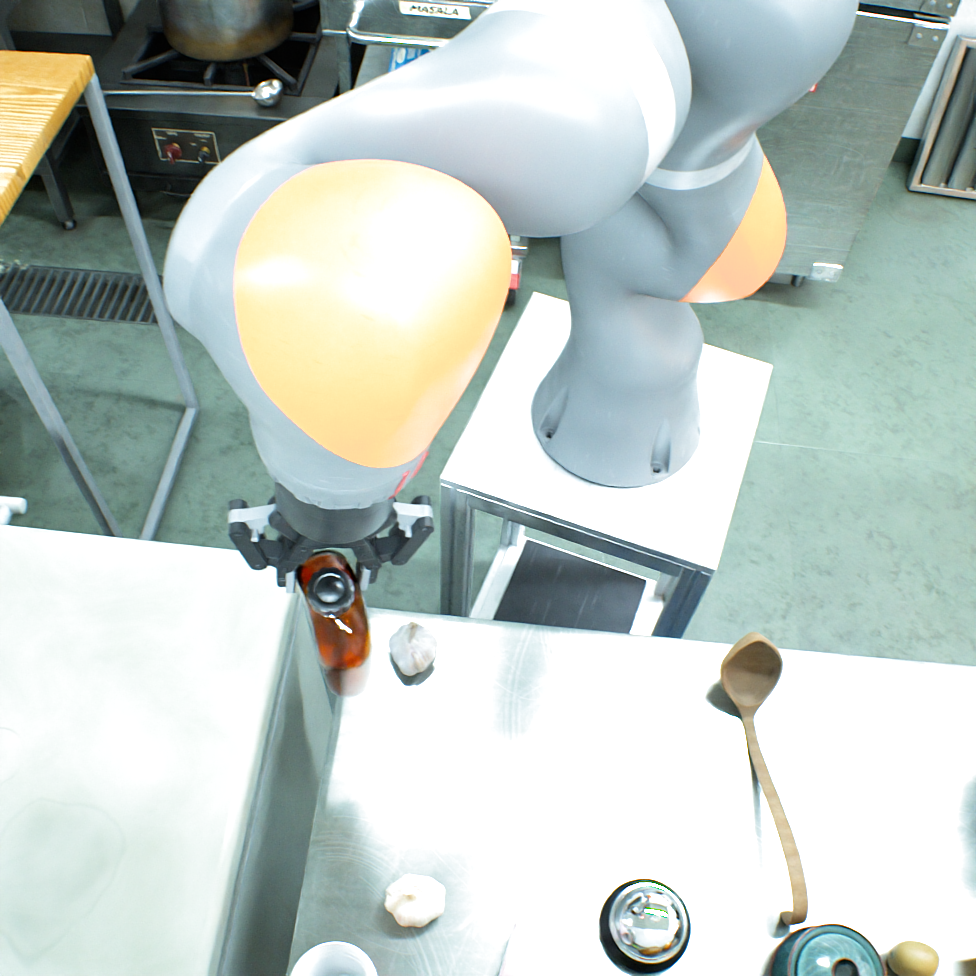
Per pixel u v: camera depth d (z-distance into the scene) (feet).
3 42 7.287
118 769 3.432
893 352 8.649
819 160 7.412
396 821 3.392
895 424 8.179
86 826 3.312
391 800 3.432
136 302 8.496
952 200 9.944
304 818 4.714
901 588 7.283
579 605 6.143
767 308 8.859
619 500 4.216
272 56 9.655
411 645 3.609
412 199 1.317
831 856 3.395
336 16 6.548
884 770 3.583
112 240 8.913
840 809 3.493
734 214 2.983
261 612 3.811
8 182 4.550
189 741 3.506
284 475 1.700
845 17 2.013
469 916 3.227
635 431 4.046
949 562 7.436
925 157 9.671
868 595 7.235
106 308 8.852
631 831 3.416
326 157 1.621
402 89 1.619
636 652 3.804
